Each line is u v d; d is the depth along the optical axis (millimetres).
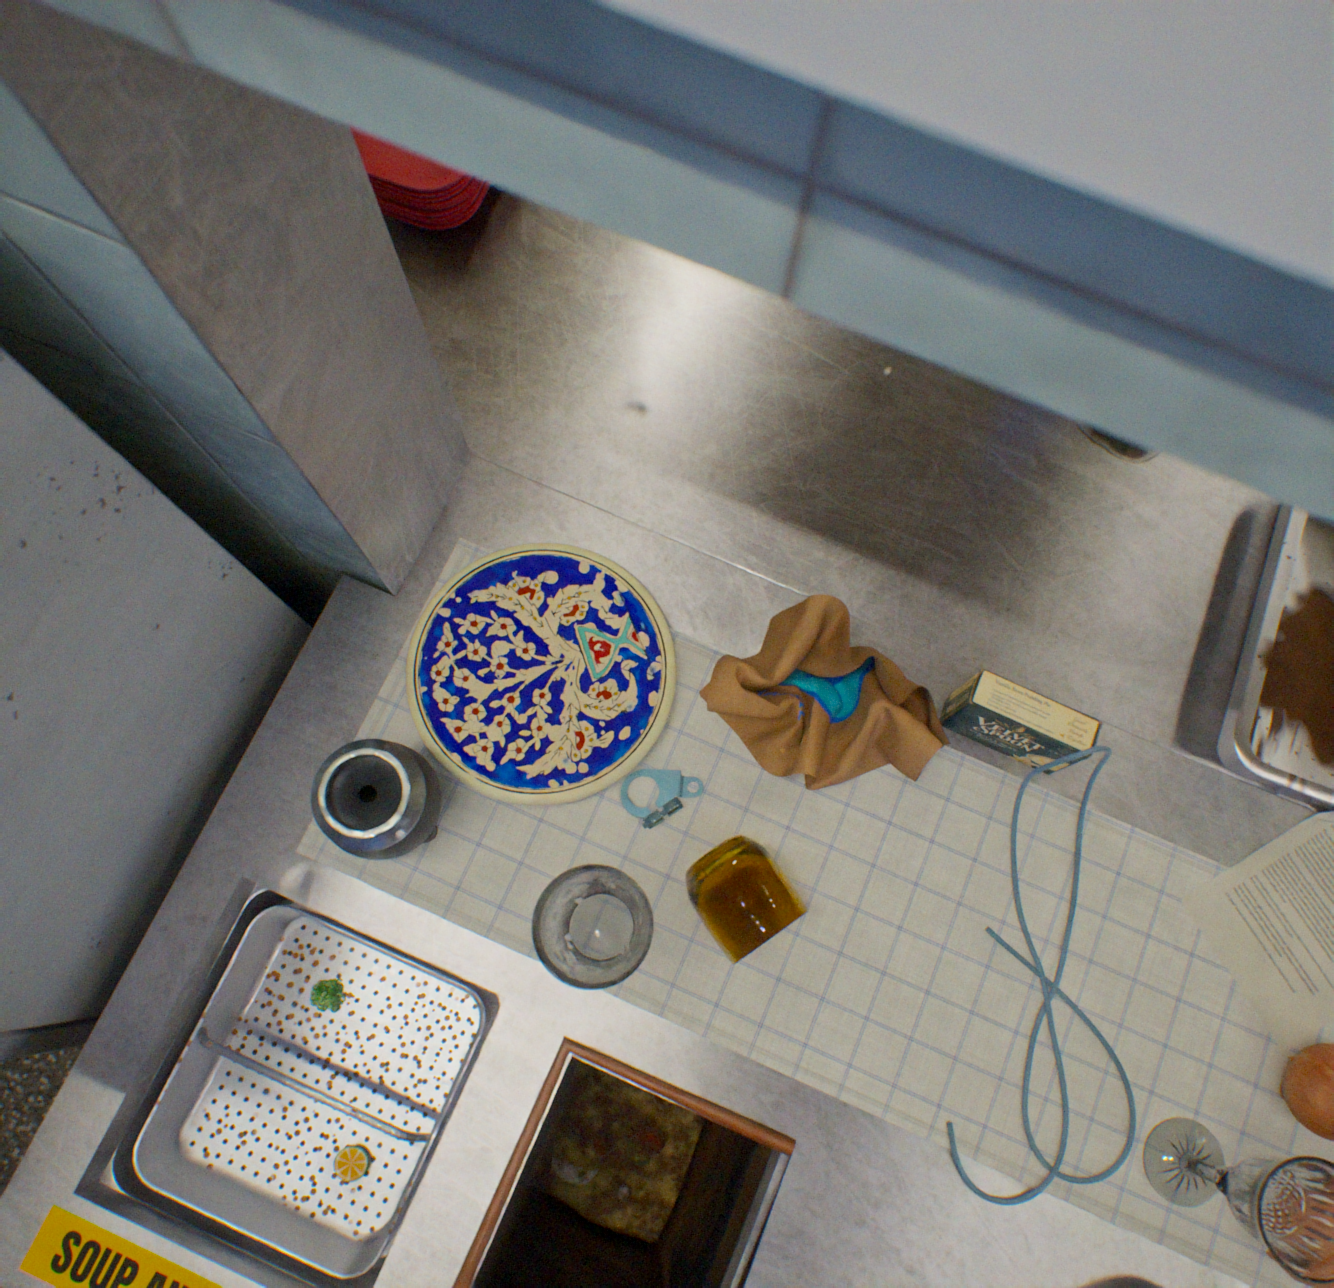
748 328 1029
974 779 927
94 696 718
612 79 253
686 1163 1344
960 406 1017
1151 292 245
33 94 384
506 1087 852
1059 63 177
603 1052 861
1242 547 992
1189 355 258
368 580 946
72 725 707
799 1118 855
